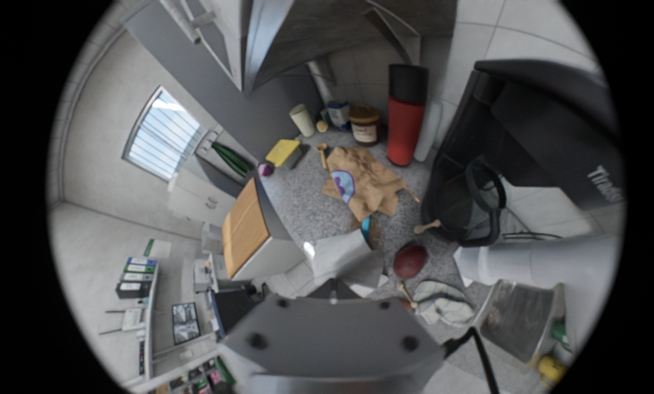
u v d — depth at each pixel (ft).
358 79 0.938
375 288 0.392
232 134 0.995
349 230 0.924
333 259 0.746
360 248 0.768
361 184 1.051
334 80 1.138
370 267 0.457
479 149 0.288
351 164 1.044
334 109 1.223
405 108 0.477
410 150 0.786
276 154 1.448
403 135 0.678
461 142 0.393
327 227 0.992
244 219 1.969
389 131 0.796
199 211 1.935
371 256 0.546
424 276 0.523
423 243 0.662
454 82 0.263
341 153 1.079
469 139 0.322
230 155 2.982
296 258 3.093
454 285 0.343
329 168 1.215
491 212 0.169
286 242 2.023
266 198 2.532
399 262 0.551
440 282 0.427
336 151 1.099
